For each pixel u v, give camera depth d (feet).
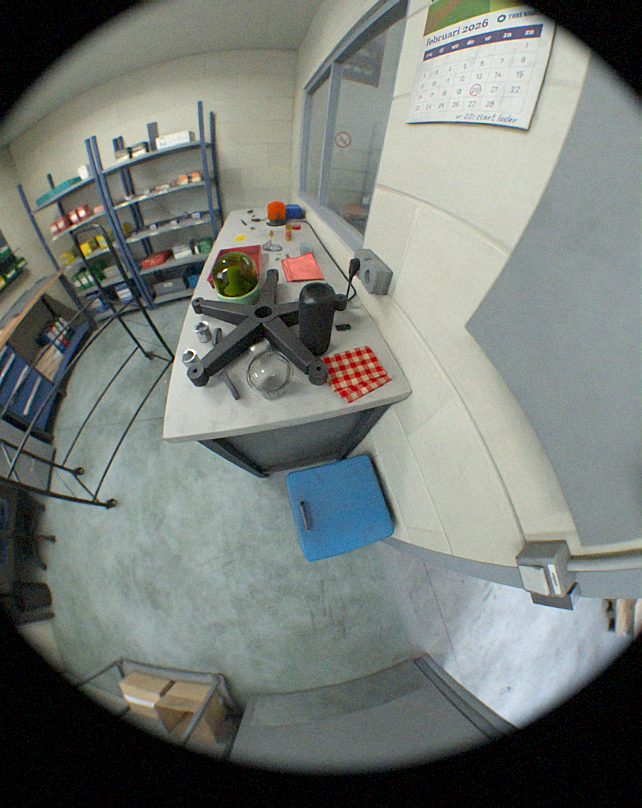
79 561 1.401
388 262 1.624
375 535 1.910
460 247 0.908
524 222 0.530
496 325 0.606
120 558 1.926
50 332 3.328
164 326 5.870
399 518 2.051
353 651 1.643
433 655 1.414
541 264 0.390
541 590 0.313
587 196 0.182
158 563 2.177
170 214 5.103
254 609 2.072
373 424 2.520
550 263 0.361
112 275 4.793
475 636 1.528
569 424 0.363
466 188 0.725
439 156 0.774
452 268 1.007
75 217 2.671
